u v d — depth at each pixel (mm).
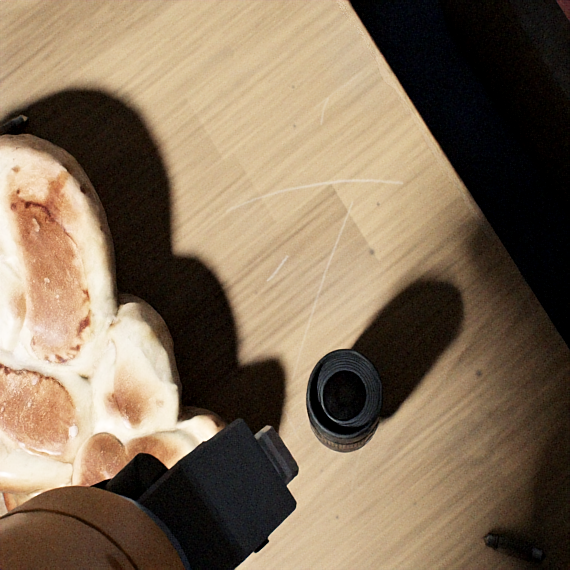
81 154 908
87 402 816
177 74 915
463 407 878
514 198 1542
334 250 895
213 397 882
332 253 894
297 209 899
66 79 916
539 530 865
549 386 878
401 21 1576
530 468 871
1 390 818
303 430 878
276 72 913
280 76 913
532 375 880
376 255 893
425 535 866
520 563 863
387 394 880
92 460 808
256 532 518
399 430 876
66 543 448
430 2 1578
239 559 501
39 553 436
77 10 923
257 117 909
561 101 1373
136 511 488
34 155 835
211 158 906
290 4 920
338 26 917
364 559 865
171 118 910
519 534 865
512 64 1441
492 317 886
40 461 811
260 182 903
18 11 924
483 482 870
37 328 825
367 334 886
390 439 876
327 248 895
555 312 1522
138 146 908
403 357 883
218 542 502
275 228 898
